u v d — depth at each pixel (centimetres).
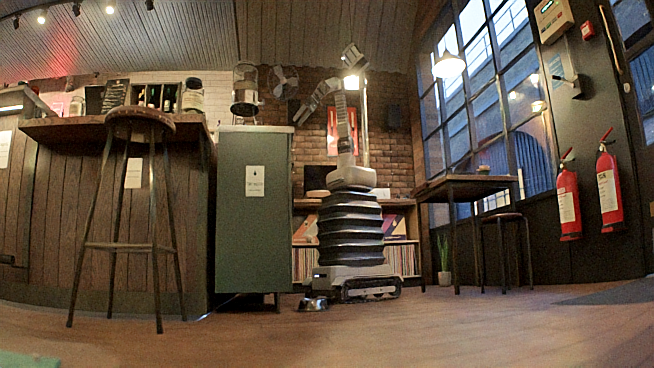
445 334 103.8
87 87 228.5
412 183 489.8
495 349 77.4
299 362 80.6
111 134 136.6
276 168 202.2
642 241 155.5
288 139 206.5
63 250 175.3
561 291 182.1
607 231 170.2
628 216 168.4
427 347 88.5
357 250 253.8
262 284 189.7
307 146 475.3
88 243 122.8
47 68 364.4
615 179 169.8
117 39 340.2
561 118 228.0
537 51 248.6
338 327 133.4
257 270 190.6
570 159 209.2
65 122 163.0
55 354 71.3
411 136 502.5
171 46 364.6
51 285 170.6
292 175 465.0
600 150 180.7
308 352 91.3
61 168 182.8
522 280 270.6
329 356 85.8
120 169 188.8
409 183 489.1
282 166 202.9
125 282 178.8
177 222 189.2
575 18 205.2
